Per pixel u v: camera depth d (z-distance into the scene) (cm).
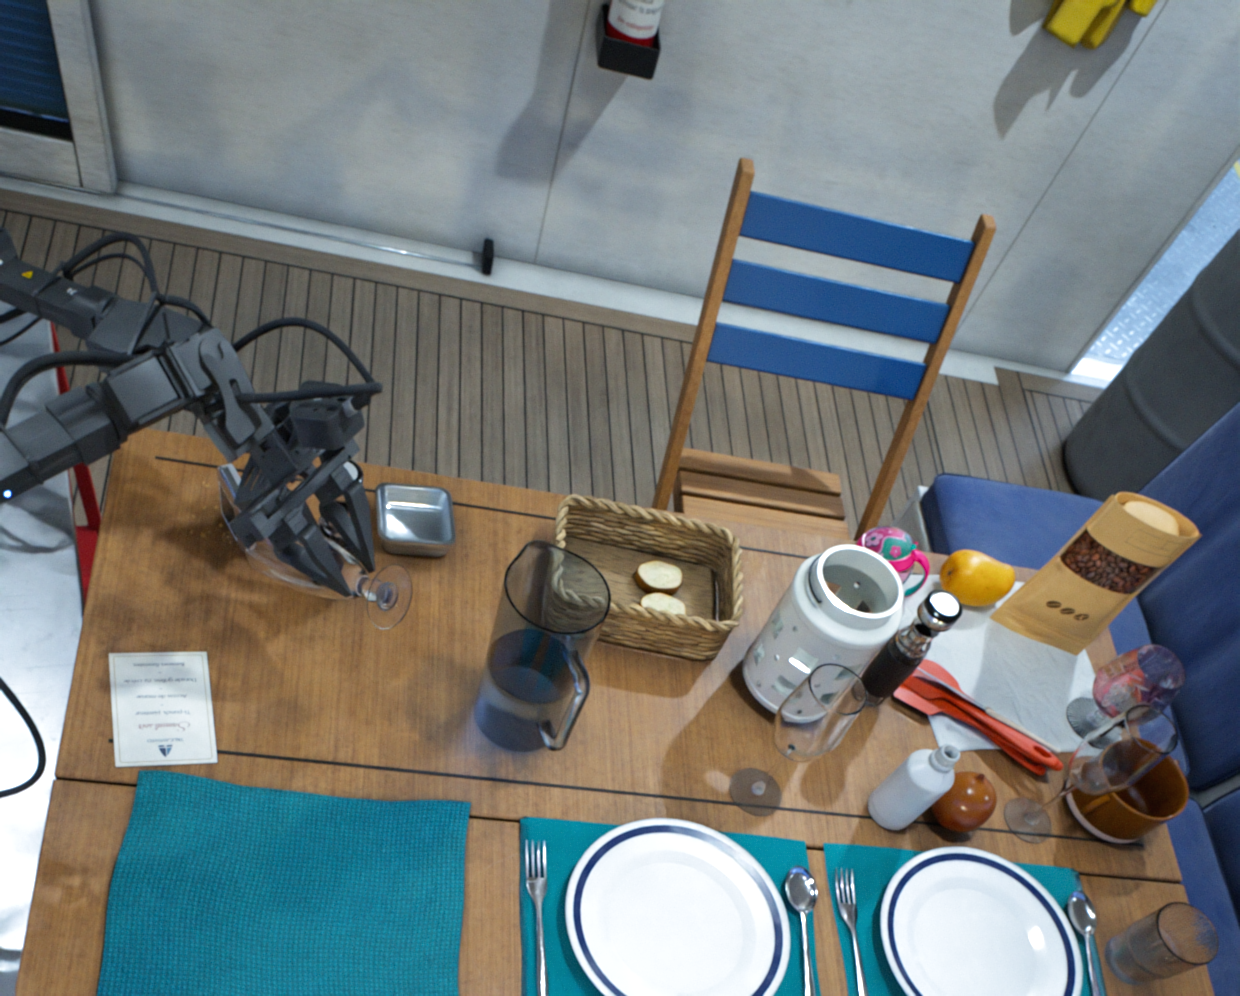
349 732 109.2
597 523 123.5
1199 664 178.6
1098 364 294.2
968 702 126.3
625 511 121.0
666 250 256.5
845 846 117.0
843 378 163.6
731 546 122.9
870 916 114.2
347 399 78.3
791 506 180.2
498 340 245.9
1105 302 270.3
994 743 127.9
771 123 230.1
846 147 234.8
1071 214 249.2
